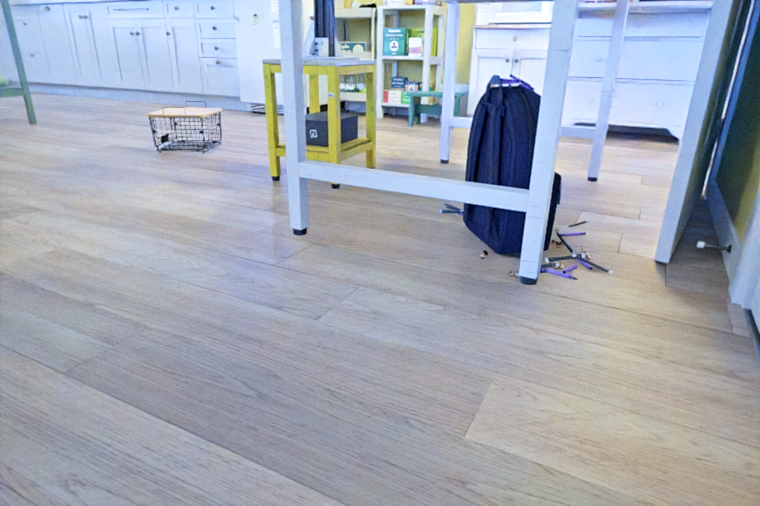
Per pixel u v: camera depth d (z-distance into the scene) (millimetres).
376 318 1061
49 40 5155
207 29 4198
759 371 904
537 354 944
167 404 799
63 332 994
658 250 1332
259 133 3256
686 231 1600
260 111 4329
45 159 2451
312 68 1874
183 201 1831
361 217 1686
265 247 1424
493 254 1399
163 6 4328
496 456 707
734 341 997
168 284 1198
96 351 935
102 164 2367
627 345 978
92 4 4703
